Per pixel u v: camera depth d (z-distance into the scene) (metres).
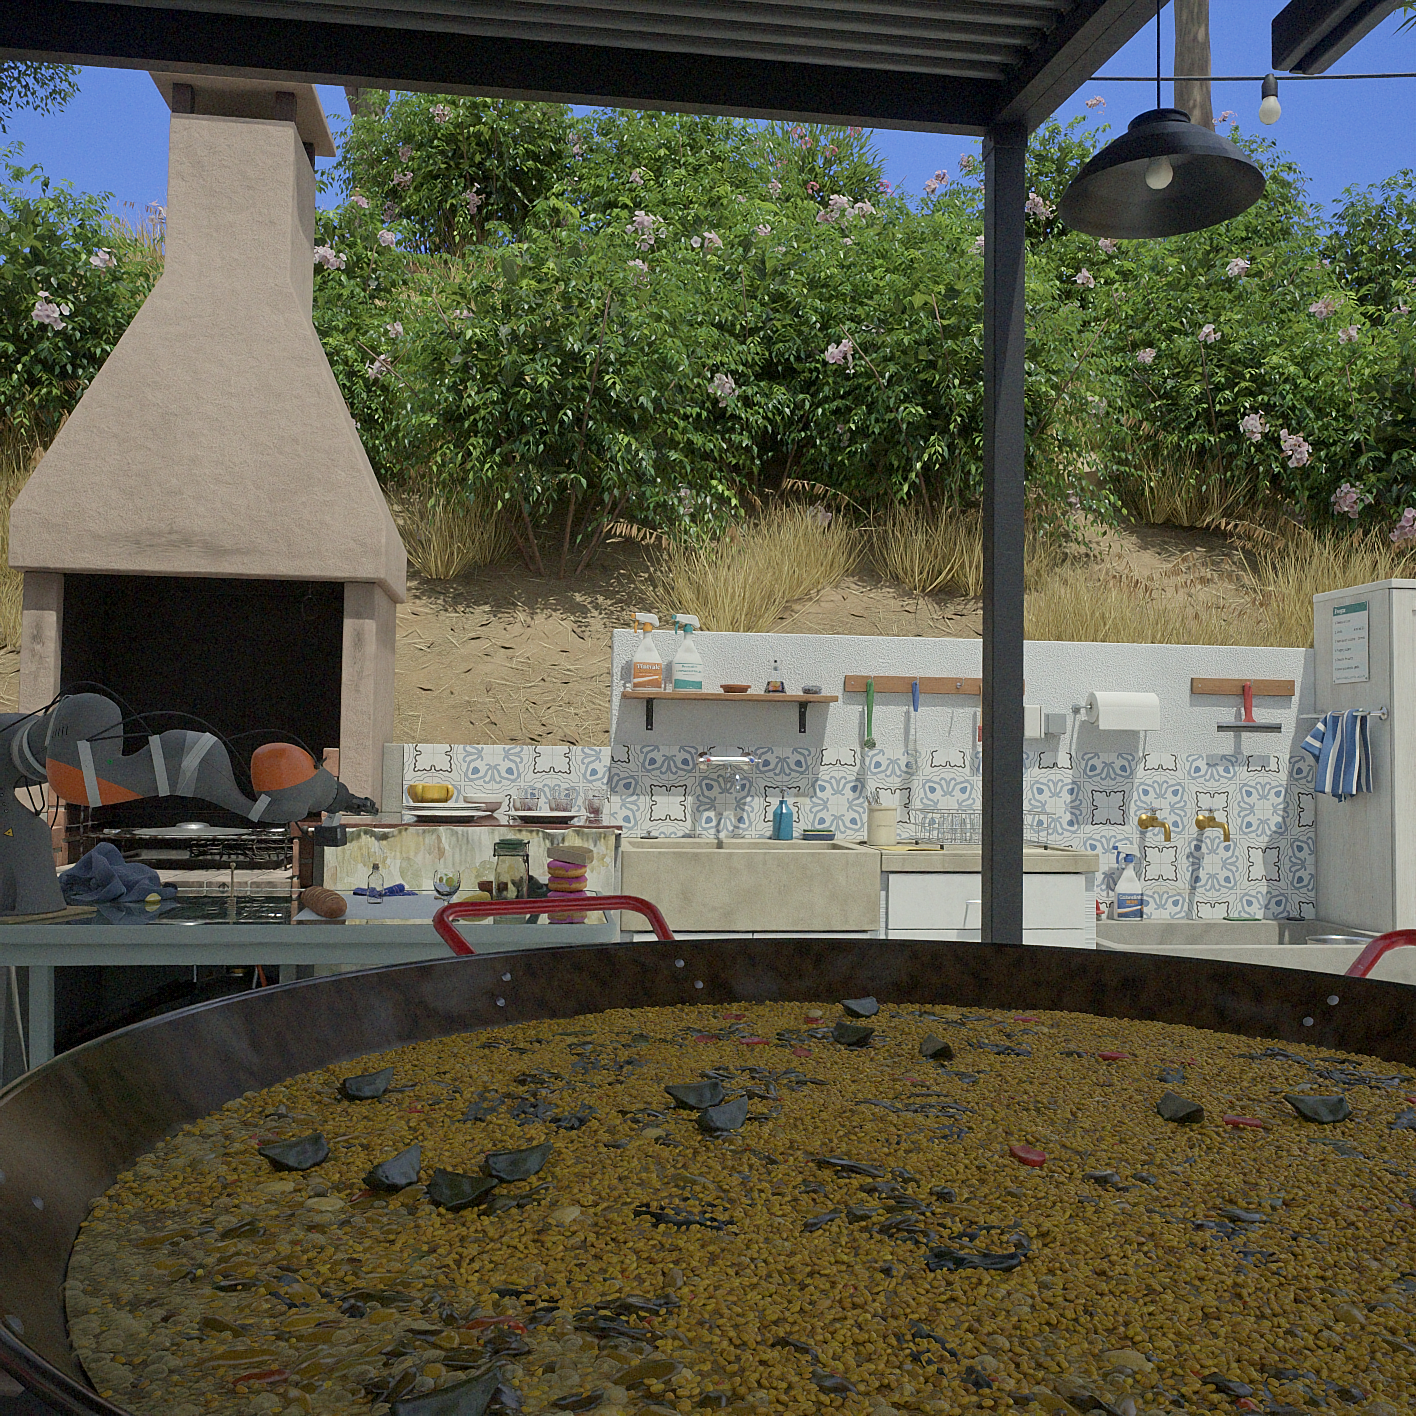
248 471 4.040
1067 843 4.630
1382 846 4.377
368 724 4.060
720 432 6.609
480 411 5.469
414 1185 0.750
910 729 4.579
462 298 5.703
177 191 4.224
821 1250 0.663
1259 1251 0.663
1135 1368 0.545
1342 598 4.626
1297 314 7.295
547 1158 0.813
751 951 1.382
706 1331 0.568
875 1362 0.544
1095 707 4.558
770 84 2.936
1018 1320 0.592
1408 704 4.345
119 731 2.623
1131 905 4.575
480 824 3.645
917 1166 0.782
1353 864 4.531
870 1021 1.246
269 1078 0.991
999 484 2.938
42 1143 0.721
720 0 2.635
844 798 4.533
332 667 4.489
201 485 4.006
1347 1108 0.919
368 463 4.541
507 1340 0.559
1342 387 6.371
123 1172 0.774
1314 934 4.629
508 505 6.211
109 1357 0.539
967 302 6.197
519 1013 1.234
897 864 3.936
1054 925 3.998
